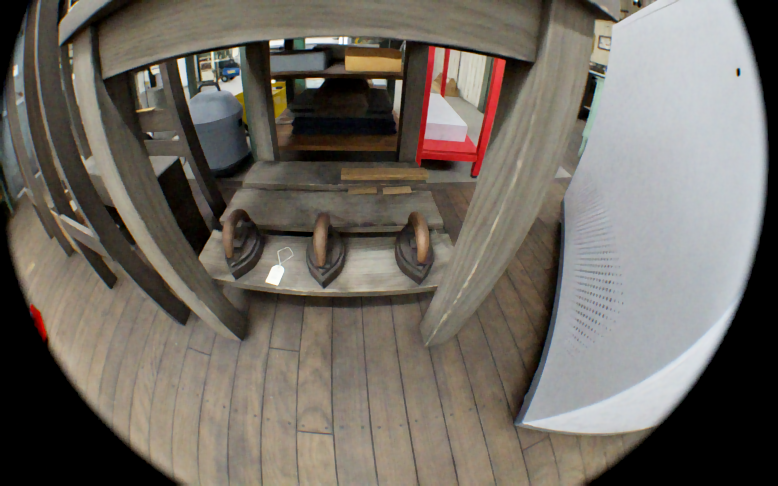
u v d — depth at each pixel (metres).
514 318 0.535
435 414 0.309
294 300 0.583
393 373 0.416
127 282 0.418
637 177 0.291
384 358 0.454
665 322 0.072
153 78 2.979
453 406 0.324
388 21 0.159
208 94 0.913
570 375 0.191
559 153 0.217
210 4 0.131
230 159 1.041
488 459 0.161
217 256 0.443
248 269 0.426
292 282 0.427
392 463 0.189
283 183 0.737
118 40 0.115
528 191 0.238
